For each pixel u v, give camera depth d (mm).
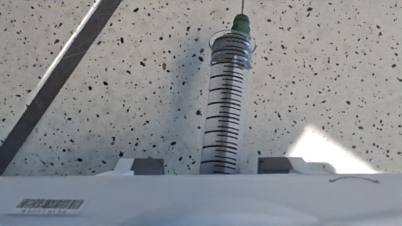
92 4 278
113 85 275
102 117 274
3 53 275
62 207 117
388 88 278
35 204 119
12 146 273
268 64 277
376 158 275
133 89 275
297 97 276
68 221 111
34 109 274
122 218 112
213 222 76
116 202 120
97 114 274
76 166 272
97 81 275
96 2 278
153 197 123
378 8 280
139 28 277
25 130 273
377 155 275
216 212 77
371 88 277
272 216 77
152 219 79
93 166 272
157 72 276
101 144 273
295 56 278
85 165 272
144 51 277
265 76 277
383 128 276
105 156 273
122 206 118
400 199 120
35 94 275
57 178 136
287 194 124
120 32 277
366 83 278
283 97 276
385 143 276
